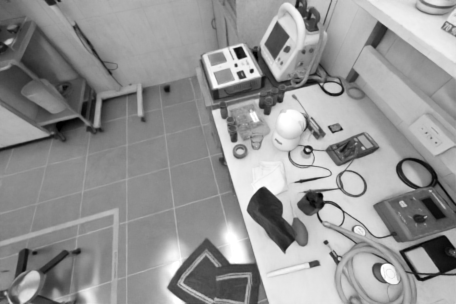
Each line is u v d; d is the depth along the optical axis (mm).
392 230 593
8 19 1504
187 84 2342
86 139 2003
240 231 1477
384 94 745
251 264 1361
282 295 548
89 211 1619
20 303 1150
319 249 600
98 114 2015
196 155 1835
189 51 2139
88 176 1785
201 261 1387
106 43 1849
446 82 612
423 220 541
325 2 1014
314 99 912
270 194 547
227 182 1682
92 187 1728
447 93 617
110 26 1744
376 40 766
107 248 1468
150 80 2305
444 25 399
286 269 566
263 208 520
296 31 905
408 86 653
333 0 959
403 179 697
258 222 563
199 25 1943
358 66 827
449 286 538
